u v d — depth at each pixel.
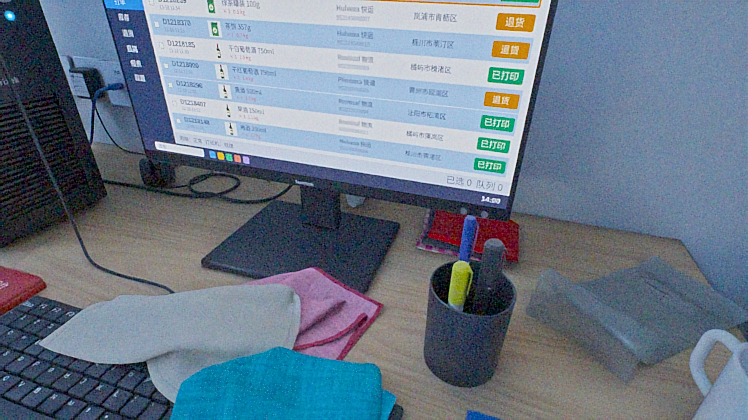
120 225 0.607
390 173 0.482
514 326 0.450
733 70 0.511
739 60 0.504
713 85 0.524
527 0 0.357
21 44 0.511
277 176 0.536
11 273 0.478
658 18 0.509
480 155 0.437
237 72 0.480
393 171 0.479
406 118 0.443
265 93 0.482
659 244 0.612
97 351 0.369
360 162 0.487
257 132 0.512
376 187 0.497
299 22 0.429
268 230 0.587
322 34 0.427
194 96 0.515
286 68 0.458
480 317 0.330
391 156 0.471
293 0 0.420
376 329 0.439
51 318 0.409
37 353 0.371
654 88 0.546
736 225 0.596
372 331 0.436
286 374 0.348
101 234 0.584
